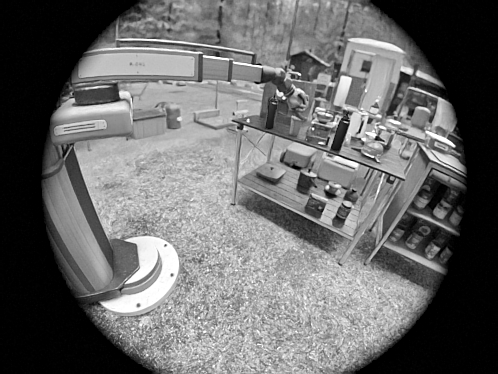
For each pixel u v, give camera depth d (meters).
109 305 0.756
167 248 1.095
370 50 3.318
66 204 0.507
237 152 1.340
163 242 1.126
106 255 0.771
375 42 3.299
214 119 3.662
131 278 0.811
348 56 3.588
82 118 0.429
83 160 1.881
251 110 5.262
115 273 0.798
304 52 10.939
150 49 0.494
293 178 1.601
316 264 1.199
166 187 1.689
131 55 0.475
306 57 11.224
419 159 1.051
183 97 5.807
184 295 0.923
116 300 0.785
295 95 0.825
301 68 11.670
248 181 1.461
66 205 0.508
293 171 1.716
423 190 0.964
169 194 1.609
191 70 0.581
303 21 27.532
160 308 0.844
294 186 1.490
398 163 0.963
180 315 0.835
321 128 1.074
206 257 1.140
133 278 0.813
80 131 0.440
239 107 5.416
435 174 0.802
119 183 1.632
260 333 0.818
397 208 1.125
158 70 0.533
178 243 1.196
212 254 1.165
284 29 19.000
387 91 3.446
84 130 0.445
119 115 0.478
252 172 1.595
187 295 0.925
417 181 0.959
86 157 1.944
